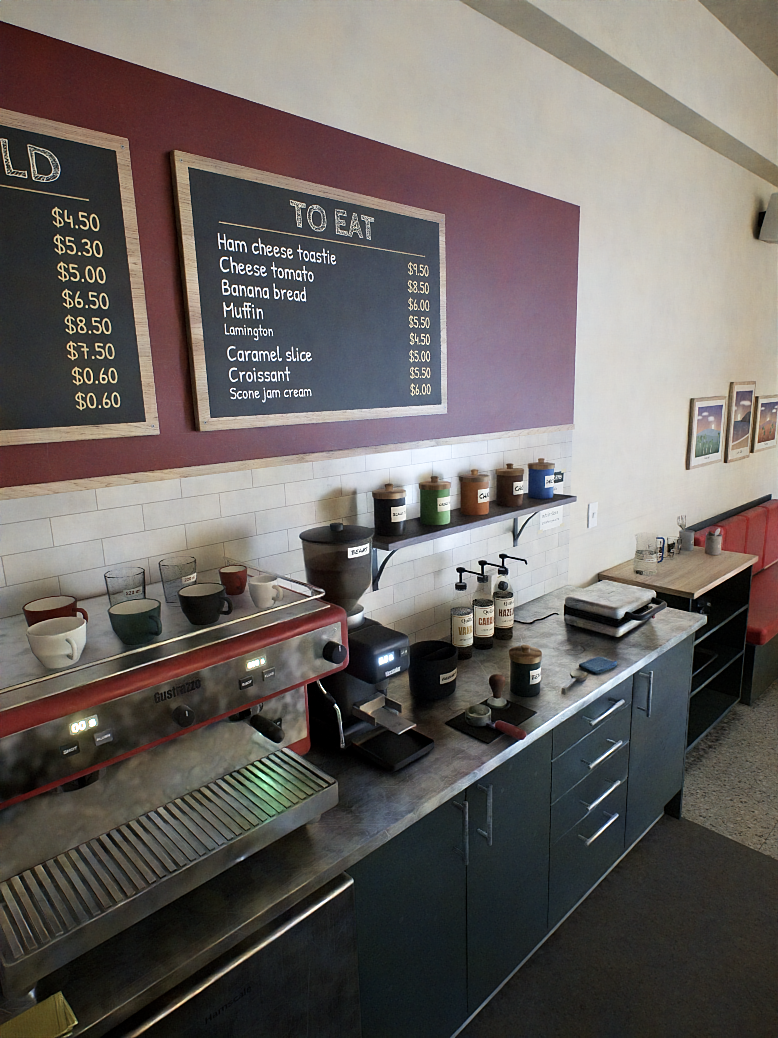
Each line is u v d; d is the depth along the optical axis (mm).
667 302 3239
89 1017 950
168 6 1407
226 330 1561
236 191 1530
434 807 1439
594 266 2728
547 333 2530
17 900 1081
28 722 914
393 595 2131
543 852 1904
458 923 1641
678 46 2691
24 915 1049
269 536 1761
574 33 2198
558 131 2430
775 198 3787
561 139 2449
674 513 3649
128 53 1364
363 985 1413
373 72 1807
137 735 1027
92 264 1334
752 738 3277
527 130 2304
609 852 2236
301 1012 1234
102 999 977
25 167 1229
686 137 3142
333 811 1397
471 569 2403
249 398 1629
